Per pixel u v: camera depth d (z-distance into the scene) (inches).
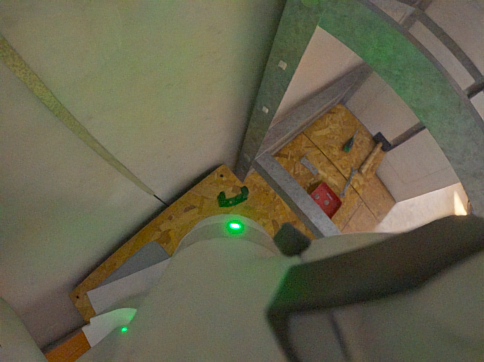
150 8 2.67
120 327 6.65
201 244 3.40
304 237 2.28
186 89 5.83
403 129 36.78
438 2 13.75
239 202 13.03
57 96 2.63
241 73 7.21
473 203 3.34
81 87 2.99
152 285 10.61
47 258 5.78
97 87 3.34
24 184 3.10
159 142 7.15
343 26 3.80
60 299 9.71
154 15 2.89
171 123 6.77
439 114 3.24
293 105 16.57
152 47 3.60
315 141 29.51
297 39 5.14
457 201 59.90
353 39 3.89
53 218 4.88
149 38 3.33
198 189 13.39
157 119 5.99
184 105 6.47
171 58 4.31
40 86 2.13
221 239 3.50
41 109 2.48
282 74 6.78
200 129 8.77
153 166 8.19
